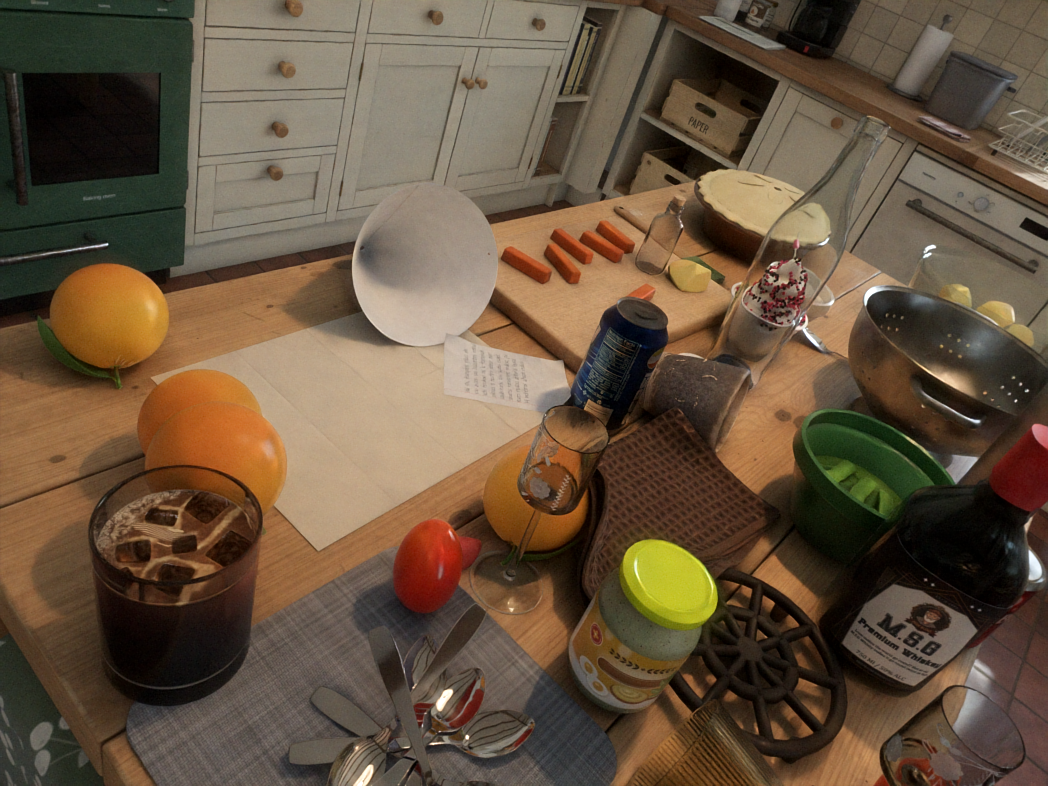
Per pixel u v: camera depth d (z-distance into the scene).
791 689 0.530
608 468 0.670
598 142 3.159
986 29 2.778
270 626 0.469
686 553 0.470
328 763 0.410
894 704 0.573
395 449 0.622
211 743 0.407
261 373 0.644
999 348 0.905
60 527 0.480
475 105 2.618
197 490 0.422
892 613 0.535
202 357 0.639
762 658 0.543
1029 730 1.836
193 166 1.974
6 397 0.546
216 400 0.498
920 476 0.705
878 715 0.561
